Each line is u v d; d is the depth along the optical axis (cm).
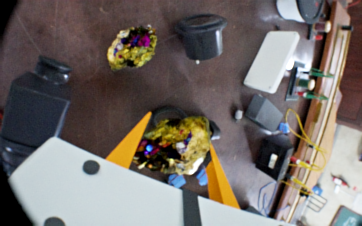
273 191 71.2
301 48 53.6
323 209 471.0
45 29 18.9
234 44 36.8
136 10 24.4
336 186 447.5
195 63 32.5
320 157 141.9
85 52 22.2
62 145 6.1
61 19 19.6
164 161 15.8
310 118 65.9
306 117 70.0
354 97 245.4
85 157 6.3
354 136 417.4
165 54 28.8
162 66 29.0
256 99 44.3
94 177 5.8
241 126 45.7
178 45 29.7
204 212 7.0
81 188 5.2
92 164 6.0
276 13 42.2
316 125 71.1
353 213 398.6
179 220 6.1
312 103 65.2
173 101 32.0
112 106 26.1
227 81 38.5
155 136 15.7
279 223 8.6
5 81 17.5
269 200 71.6
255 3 37.3
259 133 51.7
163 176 35.2
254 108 43.8
